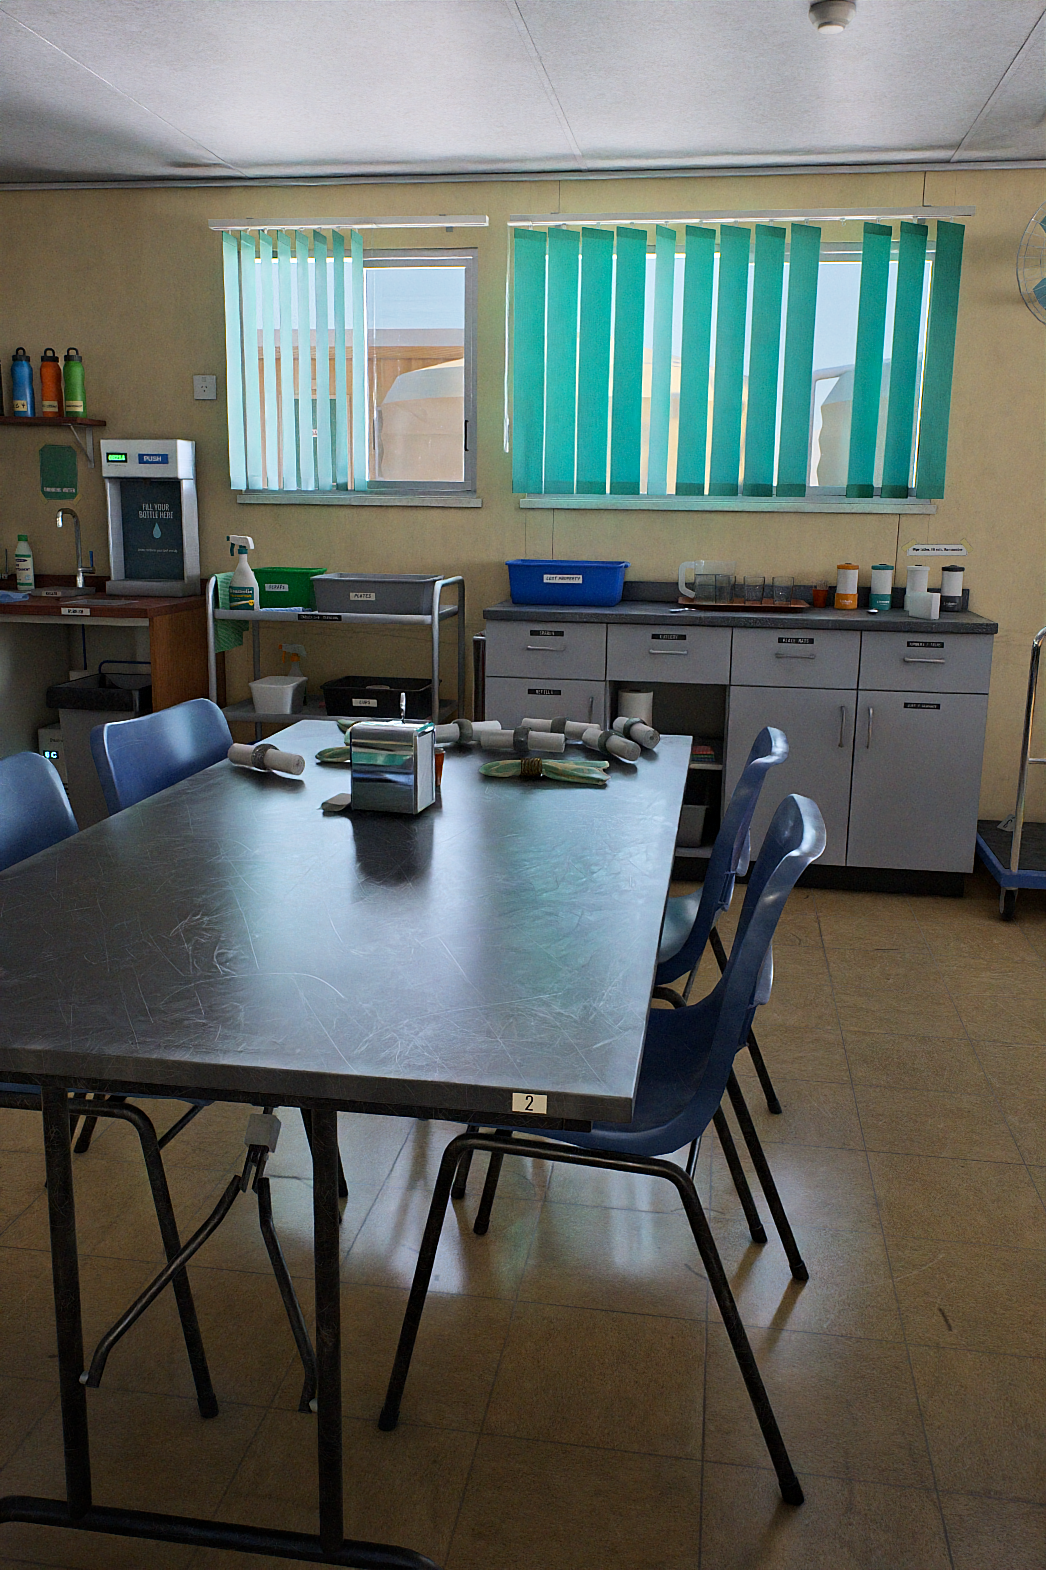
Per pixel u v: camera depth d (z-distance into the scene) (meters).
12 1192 2.343
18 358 4.644
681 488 4.401
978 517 4.387
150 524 4.790
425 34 3.092
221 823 2.026
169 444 4.596
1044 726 4.493
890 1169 2.470
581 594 4.341
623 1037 1.239
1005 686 4.485
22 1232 2.217
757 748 2.490
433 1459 1.708
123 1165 2.442
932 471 4.302
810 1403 1.825
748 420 4.322
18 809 2.081
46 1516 1.406
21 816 2.084
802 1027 3.133
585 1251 2.184
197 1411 1.791
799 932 3.829
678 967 2.202
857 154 4.087
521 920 1.579
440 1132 2.586
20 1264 2.126
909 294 4.202
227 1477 1.672
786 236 4.301
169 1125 2.599
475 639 4.221
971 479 4.366
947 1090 2.808
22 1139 2.535
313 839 1.939
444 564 4.700
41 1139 2.536
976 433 4.334
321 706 4.660
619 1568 1.539
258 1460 1.702
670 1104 1.743
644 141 3.973
